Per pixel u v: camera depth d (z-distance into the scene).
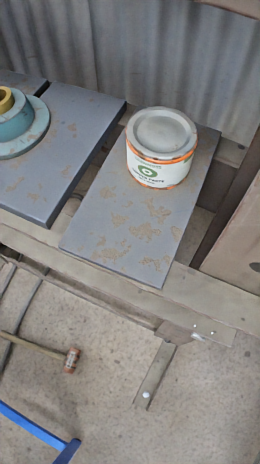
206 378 1.099
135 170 0.377
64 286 1.113
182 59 0.763
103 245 0.366
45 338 1.160
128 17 0.707
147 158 0.339
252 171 0.390
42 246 0.517
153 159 0.337
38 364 1.123
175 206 0.383
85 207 0.384
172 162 0.339
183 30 0.678
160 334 1.019
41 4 0.763
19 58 1.016
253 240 0.254
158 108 0.360
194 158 0.409
